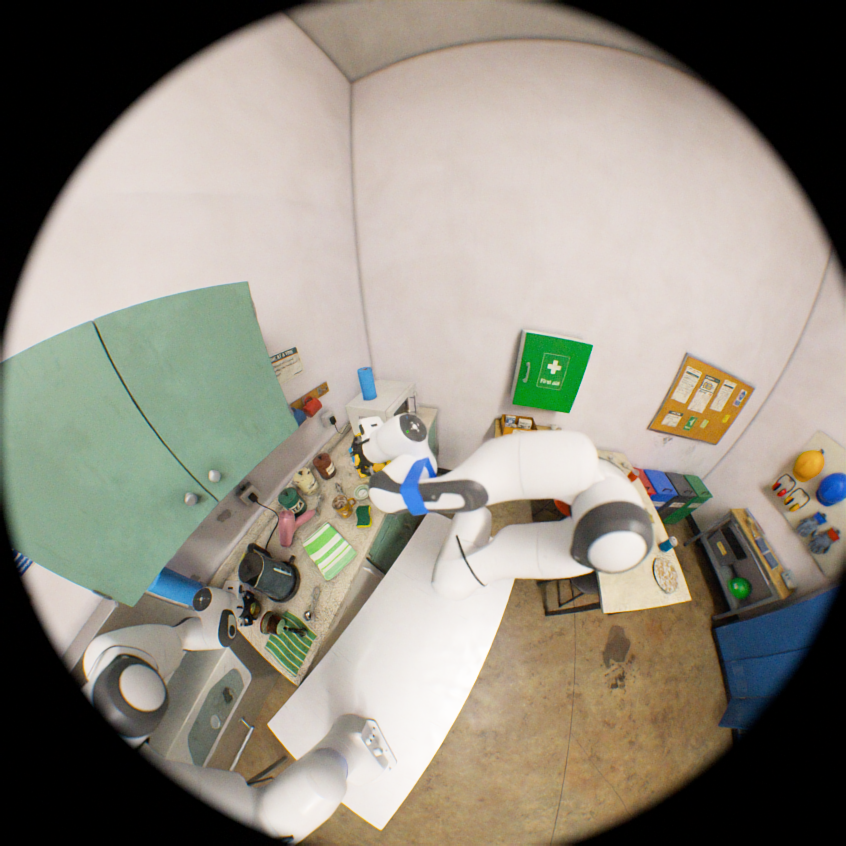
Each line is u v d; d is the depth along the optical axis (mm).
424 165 580
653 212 337
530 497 248
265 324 622
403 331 1321
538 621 890
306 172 416
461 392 1491
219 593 246
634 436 1178
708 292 389
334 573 585
